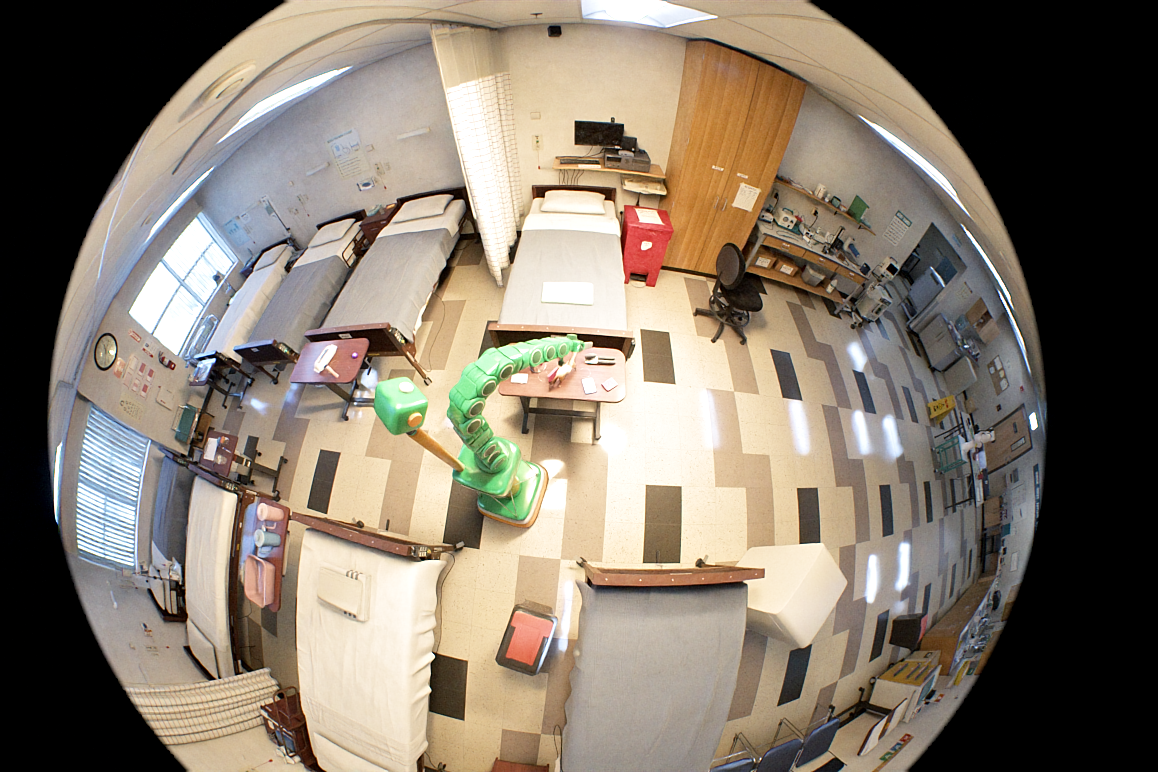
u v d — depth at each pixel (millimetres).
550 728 1543
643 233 2366
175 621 1097
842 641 1471
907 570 1537
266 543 1243
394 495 2288
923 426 2162
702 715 979
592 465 2316
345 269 2803
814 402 2412
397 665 1205
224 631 1183
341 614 1309
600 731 1019
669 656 1170
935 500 1736
